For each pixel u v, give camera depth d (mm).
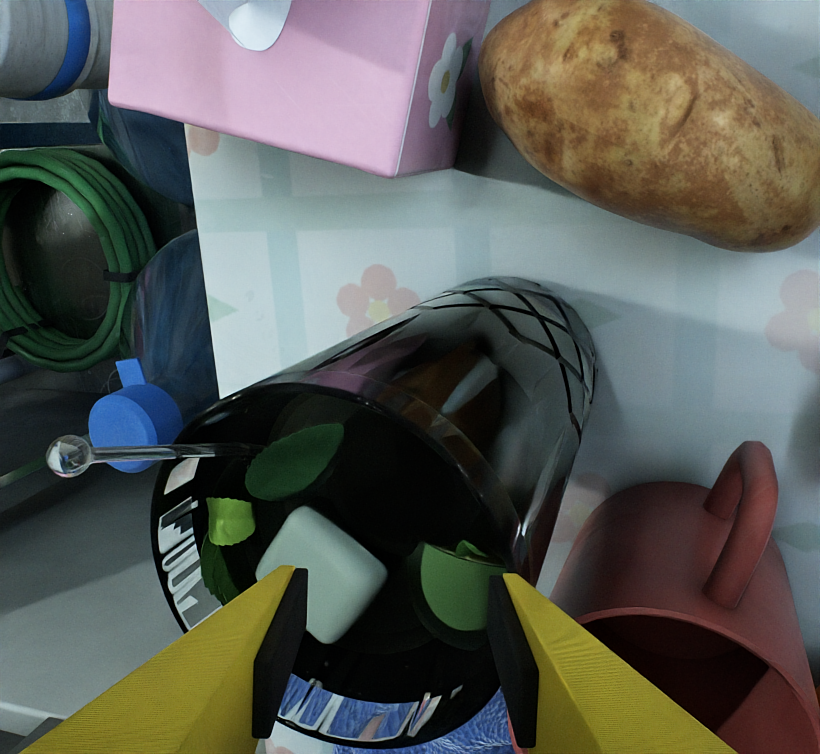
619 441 284
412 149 231
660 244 261
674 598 204
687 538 236
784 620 218
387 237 293
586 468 291
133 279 1003
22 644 617
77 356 1070
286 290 314
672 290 264
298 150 232
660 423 277
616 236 265
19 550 767
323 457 162
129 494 879
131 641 612
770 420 264
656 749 59
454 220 283
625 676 74
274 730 382
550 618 93
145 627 629
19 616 656
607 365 278
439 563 158
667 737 61
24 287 1164
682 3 240
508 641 94
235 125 236
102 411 582
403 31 211
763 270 253
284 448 161
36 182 1097
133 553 748
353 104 221
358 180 291
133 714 61
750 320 258
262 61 227
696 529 242
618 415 282
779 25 233
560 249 273
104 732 58
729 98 198
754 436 268
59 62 473
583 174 220
